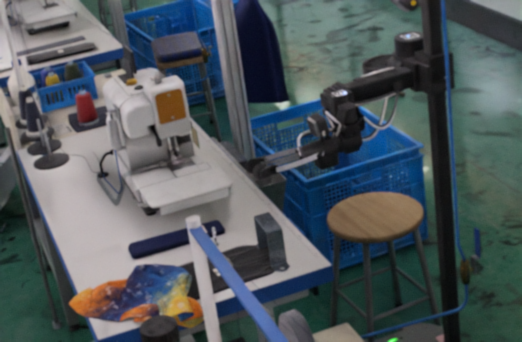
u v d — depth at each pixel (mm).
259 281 2289
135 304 2264
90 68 4047
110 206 2748
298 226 4013
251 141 3745
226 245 2462
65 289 3557
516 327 3278
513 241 3765
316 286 2406
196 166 2686
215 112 4888
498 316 3347
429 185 4271
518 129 4653
